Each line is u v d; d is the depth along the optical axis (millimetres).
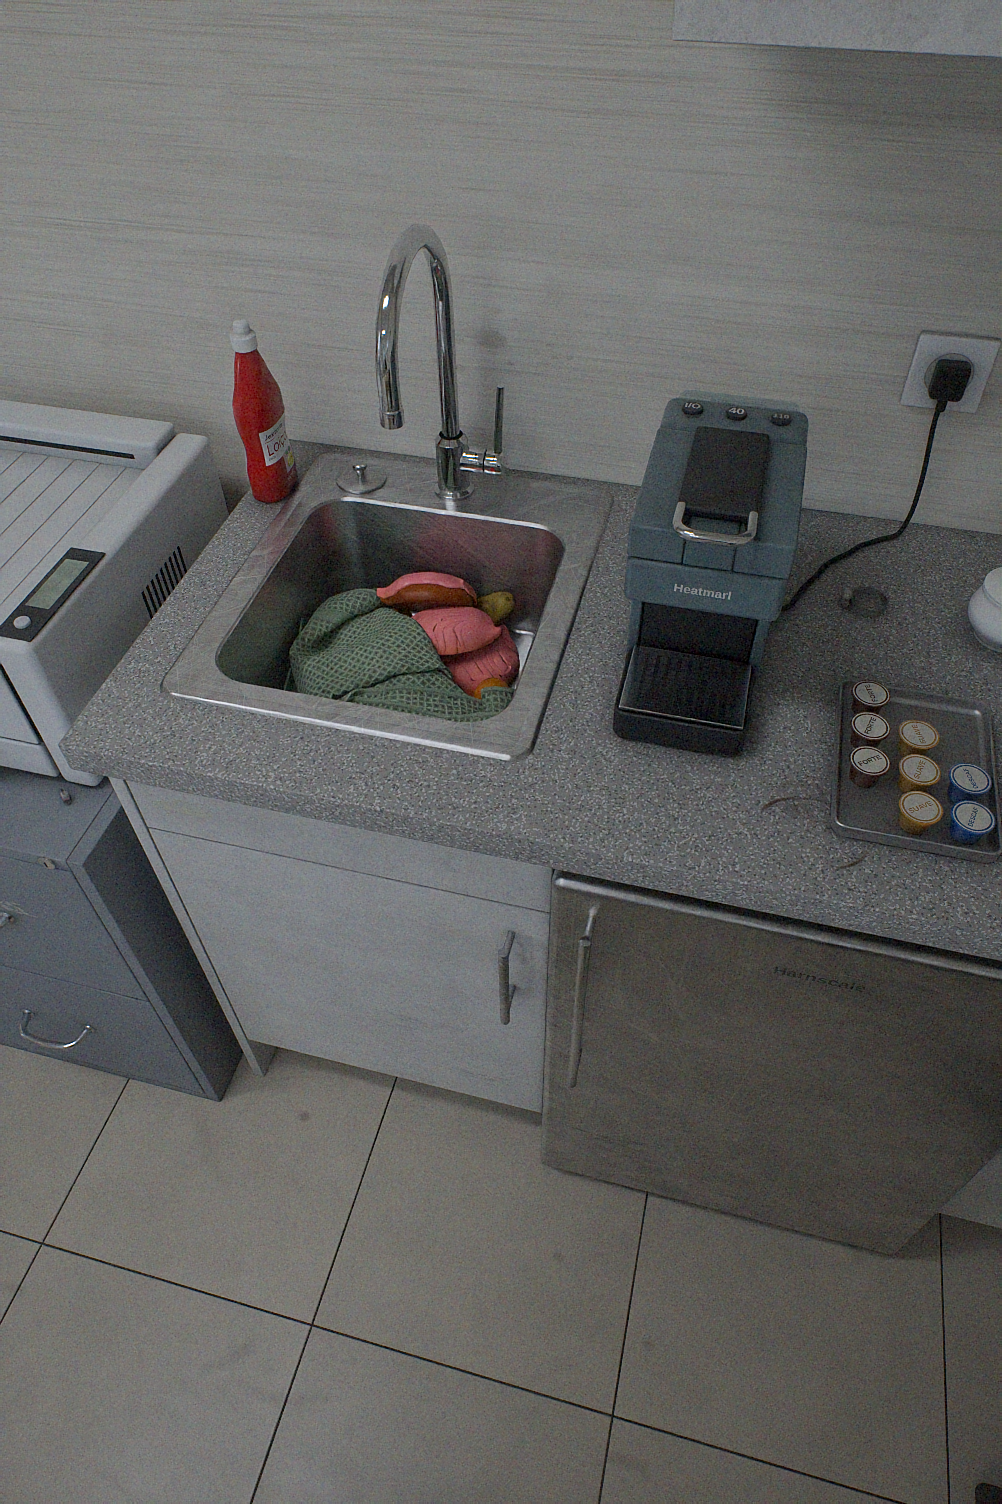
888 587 1158
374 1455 1351
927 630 1107
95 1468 1345
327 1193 1581
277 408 1219
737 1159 1349
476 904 1107
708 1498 1315
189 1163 1614
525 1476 1334
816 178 994
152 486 1240
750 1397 1391
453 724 1016
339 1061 1565
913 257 1024
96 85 1105
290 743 1004
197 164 1142
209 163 1137
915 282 1041
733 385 1174
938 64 903
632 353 1176
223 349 1314
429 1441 1361
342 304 1224
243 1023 1549
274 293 1236
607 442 1271
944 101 922
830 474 1226
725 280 1088
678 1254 1515
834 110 948
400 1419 1378
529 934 1126
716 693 981
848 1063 1077
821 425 1182
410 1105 1674
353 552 1345
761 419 938
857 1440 1356
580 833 924
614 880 934
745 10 659
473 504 1276
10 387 1453
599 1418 1376
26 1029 1564
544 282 1140
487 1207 1564
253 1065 1679
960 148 945
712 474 857
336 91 1047
